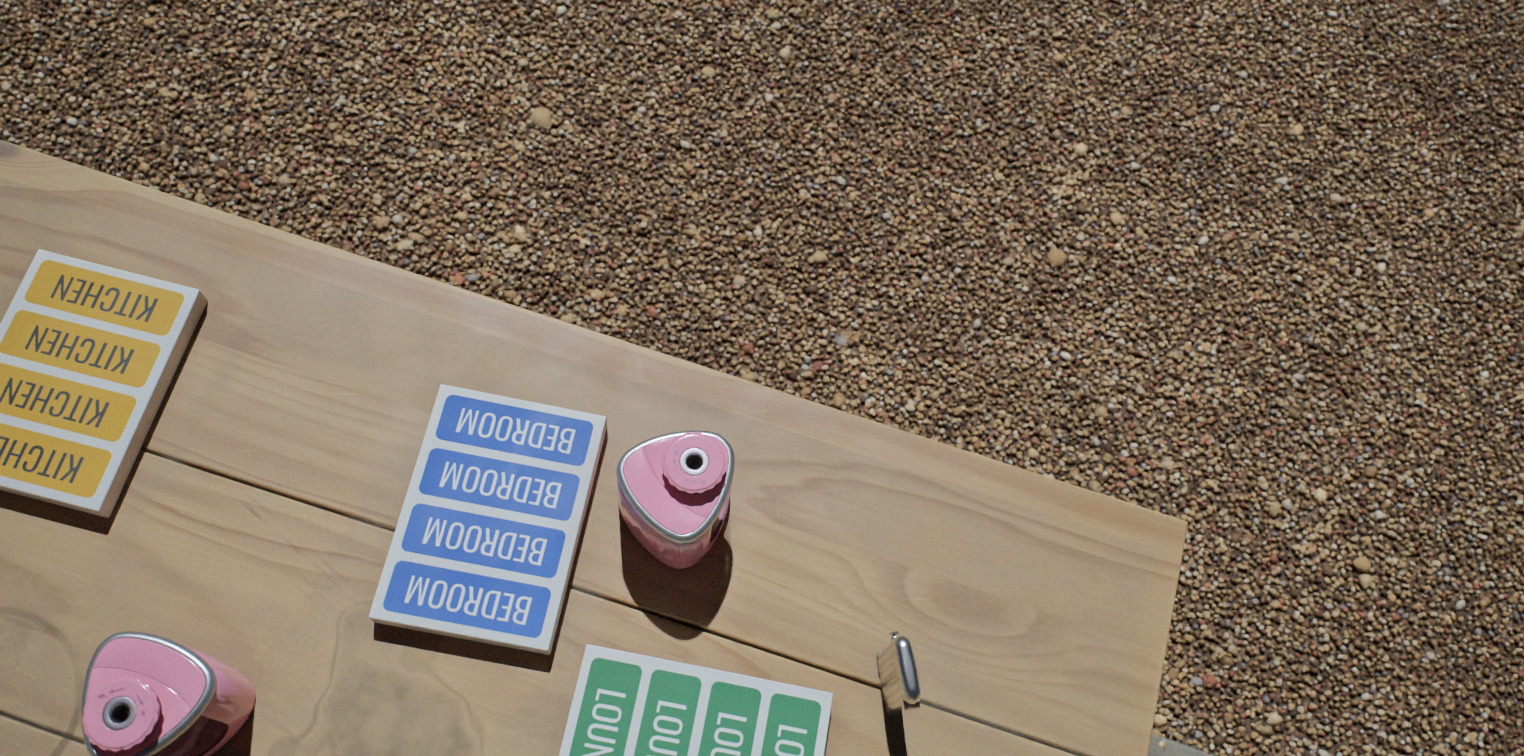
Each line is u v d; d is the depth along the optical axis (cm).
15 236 77.7
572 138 171.7
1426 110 187.7
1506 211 182.7
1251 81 186.6
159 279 77.6
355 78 172.0
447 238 164.3
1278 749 149.8
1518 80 191.7
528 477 73.5
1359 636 156.6
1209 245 175.4
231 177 165.1
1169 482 161.5
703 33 180.3
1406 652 156.3
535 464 73.9
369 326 77.8
